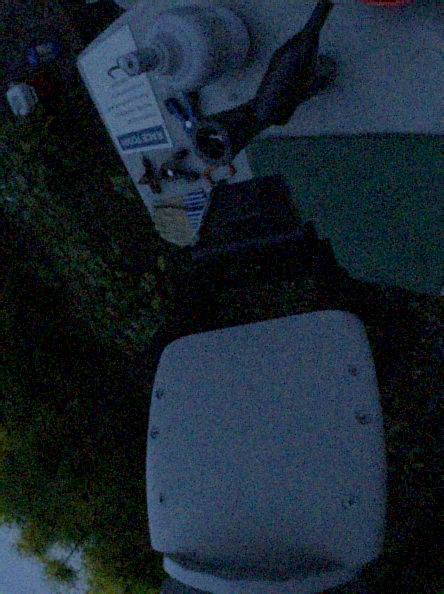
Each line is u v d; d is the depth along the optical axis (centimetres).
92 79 50.4
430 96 24.5
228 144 27.9
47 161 243.2
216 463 8.4
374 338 180.8
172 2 30.1
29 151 143.2
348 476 6.9
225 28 25.6
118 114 55.7
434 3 16.4
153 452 9.7
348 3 21.3
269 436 8.5
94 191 253.9
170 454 9.3
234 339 12.0
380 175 36.2
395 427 141.7
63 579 1003.0
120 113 55.1
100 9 92.1
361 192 40.2
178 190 65.9
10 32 132.8
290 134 40.1
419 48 21.1
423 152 29.6
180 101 45.5
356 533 5.8
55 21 85.6
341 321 10.7
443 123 25.8
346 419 8.1
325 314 11.2
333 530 6.0
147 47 23.8
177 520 7.5
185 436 9.6
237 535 6.6
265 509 6.9
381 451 7.3
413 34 20.3
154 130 54.3
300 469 7.5
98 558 602.2
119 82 47.9
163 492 8.4
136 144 60.7
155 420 10.7
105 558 641.7
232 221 15.9
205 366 11.5
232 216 15.8
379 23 21.4
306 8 24.1
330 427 8.1
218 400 10.1
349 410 8.3
